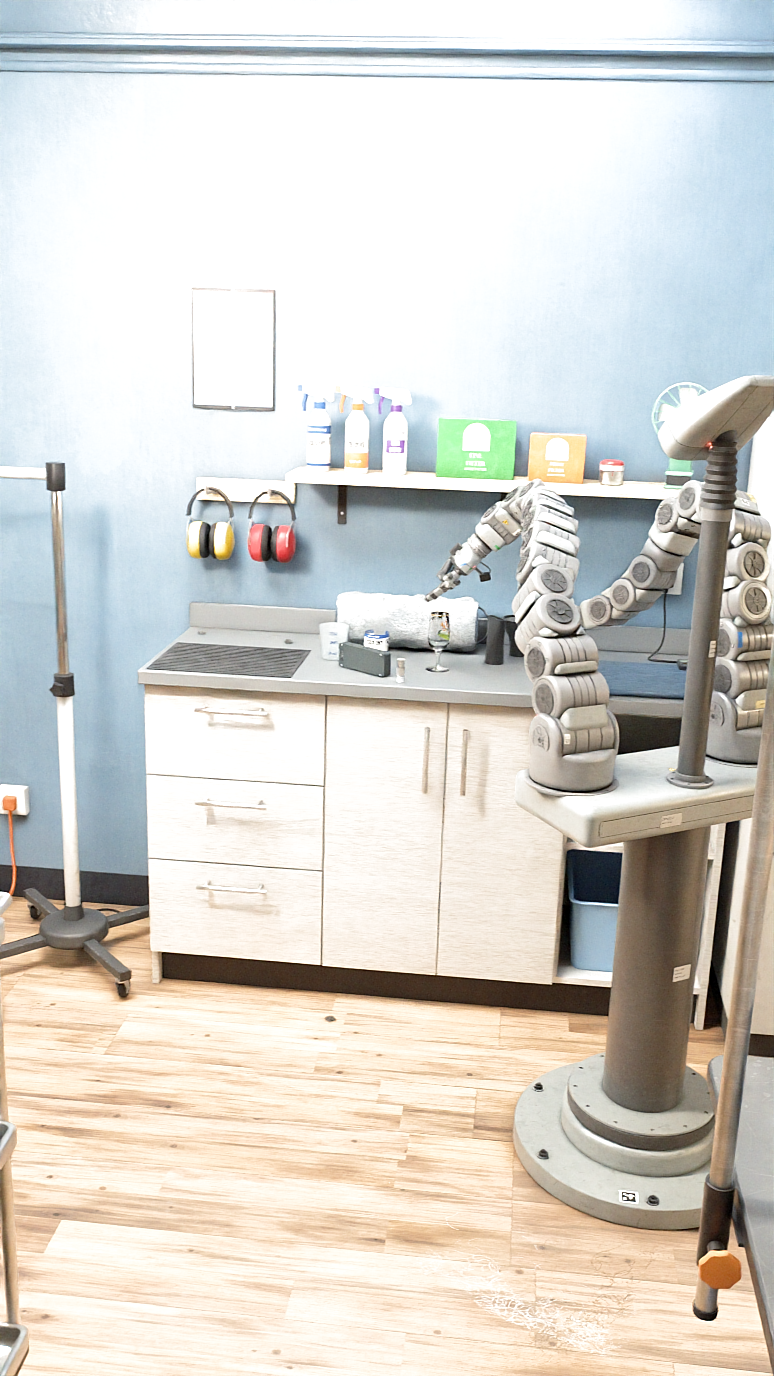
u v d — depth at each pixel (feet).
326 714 10.194
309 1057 9.988
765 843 4.295
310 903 10.591
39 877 12.540
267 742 10.245
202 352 10.965
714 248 10.312
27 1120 9.081
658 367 10.609
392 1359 7.072
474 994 10.833
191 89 10.425
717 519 7.557
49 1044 10.048
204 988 10.979
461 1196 8.432
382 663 10.087
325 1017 10.579
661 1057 8.515
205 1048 10.065
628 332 10.560
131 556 11.558
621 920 8.459
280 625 11.517
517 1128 8.921
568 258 10.456
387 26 10.136
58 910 11.675
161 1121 9.121
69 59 10.464
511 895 10.371
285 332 10.868
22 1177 8.474
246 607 11.507
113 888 12.481
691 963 8.416
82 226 10.817
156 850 10.616
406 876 10.428
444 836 10.296
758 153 10.087
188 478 11.305
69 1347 7.080
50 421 11.304
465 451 10.597
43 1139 8.876
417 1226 8.134
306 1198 8.362
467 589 11.297
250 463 11.207
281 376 10.973
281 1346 7.137
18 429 11.356
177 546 11.485
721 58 9.931
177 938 10.819
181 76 10.407
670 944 8.284
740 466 10.752
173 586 11.591
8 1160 6.302
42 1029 10.257
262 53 10.289
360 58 10.218
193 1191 8.393
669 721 11.345
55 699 12.021
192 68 10.344
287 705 10.141
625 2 9.902
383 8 10.103
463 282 10.598
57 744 12.144
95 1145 8.830
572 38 9.941
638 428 10.760
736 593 8.356
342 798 10.304
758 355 10.496
